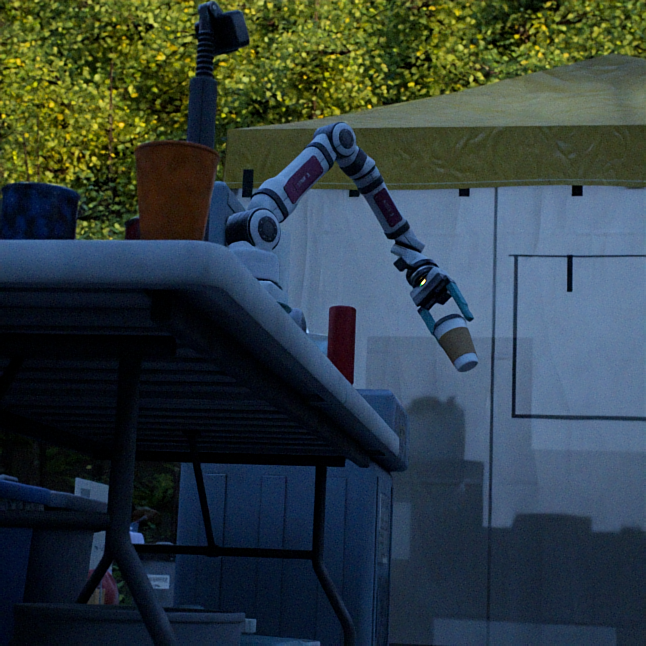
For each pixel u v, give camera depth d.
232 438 2.937
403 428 3.606
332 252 5.125
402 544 4.874
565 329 4.918
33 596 3.540
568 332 4.915
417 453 4.919
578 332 4.910
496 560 4.812
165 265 1.371
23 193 1.489
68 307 1.583
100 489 4.887
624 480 4.779
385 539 3.578
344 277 5.100
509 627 4.767
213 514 3.377
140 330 1.687
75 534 3.745
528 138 5.082
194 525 3.384
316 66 24.072
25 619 1.695
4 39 27.990
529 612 4.763
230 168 5.249
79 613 1.642
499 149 5.090
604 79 6.278
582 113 5.604
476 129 5.123
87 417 2.637
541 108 5.755
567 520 4.794
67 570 3.695
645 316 4.877
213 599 3.339
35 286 1.414
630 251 4.933
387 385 4.987
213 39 2.605
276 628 3.302
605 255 4.948
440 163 5.117
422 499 4.889
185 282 1.368
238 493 3.381
